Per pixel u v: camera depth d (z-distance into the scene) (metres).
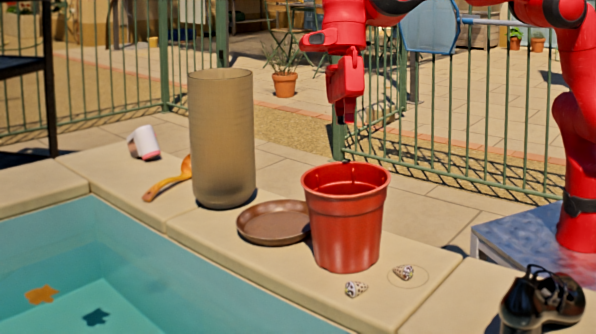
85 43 7.022
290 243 0.911
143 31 7.724
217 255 0.889
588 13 1.141
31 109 3.516
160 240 0.996
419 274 0.827
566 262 1.121
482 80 5.094
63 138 2.907
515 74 5.439
